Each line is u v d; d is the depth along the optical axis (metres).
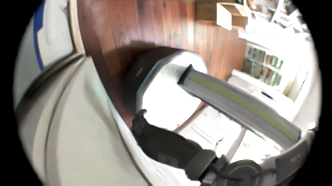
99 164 0.052
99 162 0.054
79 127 0.057
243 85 1.610
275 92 1.223
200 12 0.609
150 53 0.486
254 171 0.053
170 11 0.516
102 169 0.050
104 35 0.369
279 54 1.435
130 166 0.144
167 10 0.500
